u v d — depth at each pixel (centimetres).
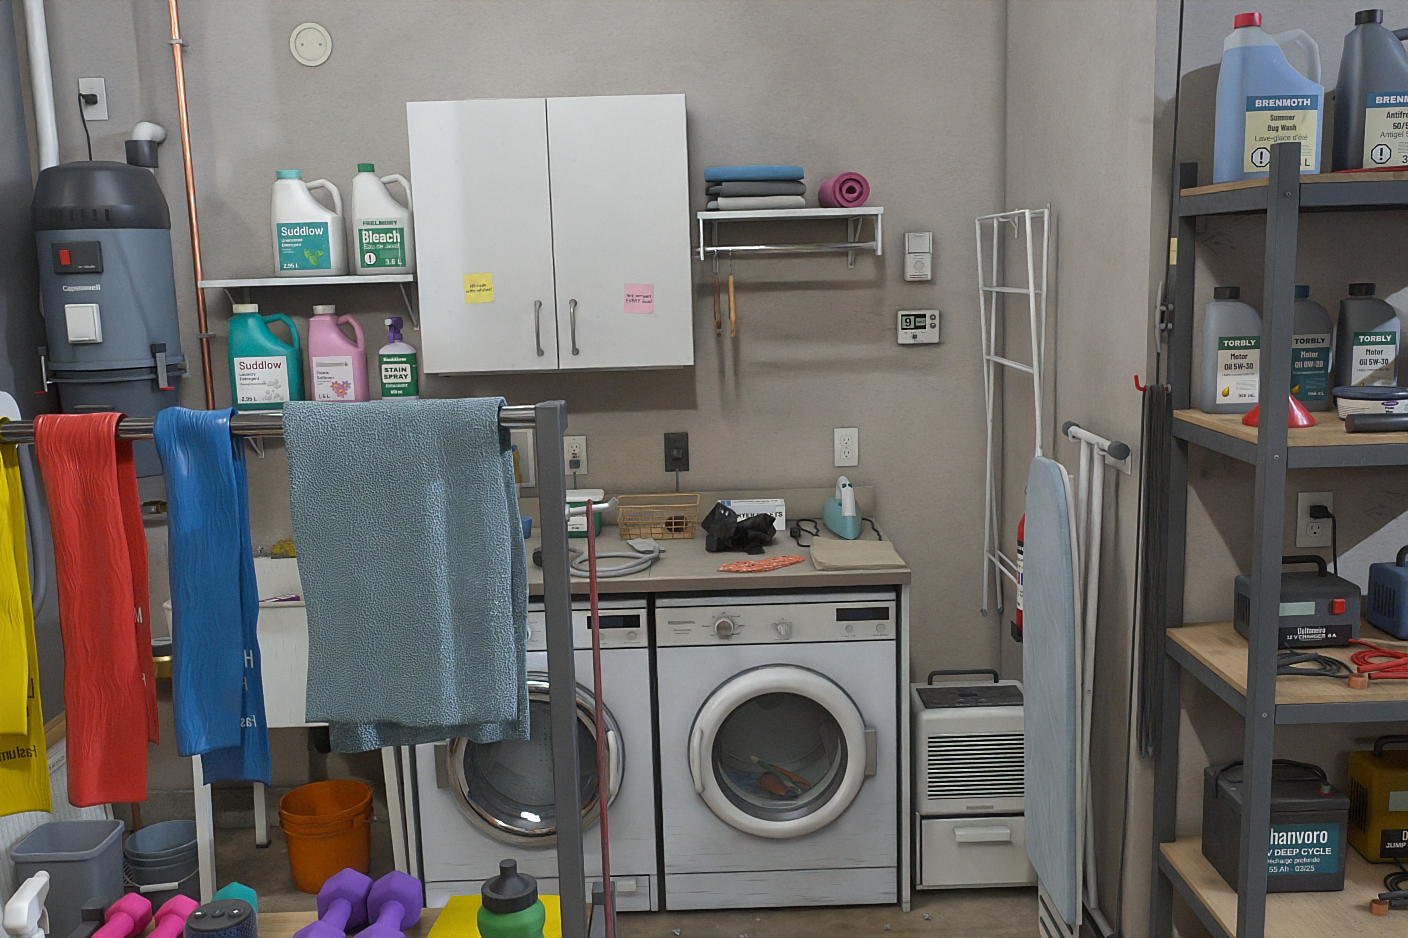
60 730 356.7
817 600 313.8
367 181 342.3
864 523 363.4
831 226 362.0
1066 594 260.8
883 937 314.4
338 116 355.7
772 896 327.1
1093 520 270.0
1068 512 262.7
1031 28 327.1
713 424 371.0
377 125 356.2
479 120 325.2
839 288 364.9
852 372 368.9
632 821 323.1
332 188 345.2
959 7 352.4
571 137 326.1
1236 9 240.0
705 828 323.6
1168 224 235.0
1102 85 272.4
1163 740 257.4
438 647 131.2
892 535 377.1
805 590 317.1
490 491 128.9
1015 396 355.0
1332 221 246.7
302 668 318.3
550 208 329.2
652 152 326.9
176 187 358.4
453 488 130.0
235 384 349.8
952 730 323.0
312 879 343.5
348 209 359.9
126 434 128.7
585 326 334.1
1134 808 266.4
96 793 134.3
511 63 353.7
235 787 388.1
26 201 349.0
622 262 331.4
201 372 367.1
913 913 325.4
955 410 371.0
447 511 129.9
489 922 135.4
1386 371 237.5
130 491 132.2
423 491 128.4
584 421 370.5
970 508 375.9
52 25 350.9
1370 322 236.1
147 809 386.9
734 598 313.5
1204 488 255.2
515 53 353.3
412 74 354.0
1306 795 238.2
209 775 137.3
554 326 334.0
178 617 131.4
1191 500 255.6
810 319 366.3
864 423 371.4
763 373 368.7
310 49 352.4
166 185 358.3
